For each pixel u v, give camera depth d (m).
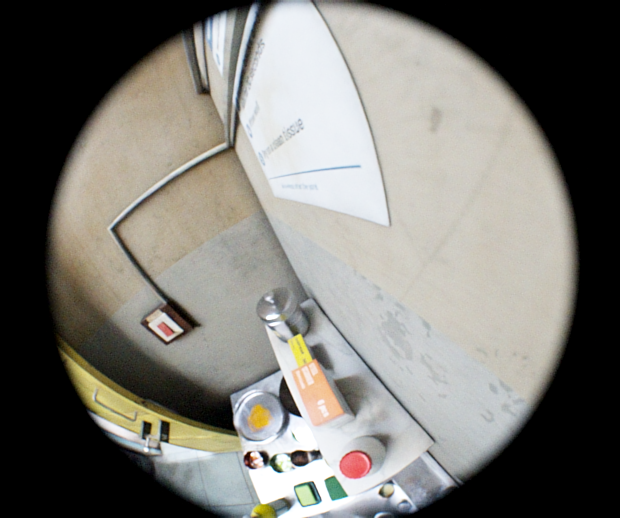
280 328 0.380
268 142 0.143
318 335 0.417
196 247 0.420
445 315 0.066
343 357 0.348
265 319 0.364
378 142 0.052
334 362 0.346
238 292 0.530
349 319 0.248
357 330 0.239
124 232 0.301
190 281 0.445
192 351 0.532
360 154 0.063
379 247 0.092
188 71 0.202
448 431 0.100
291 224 0.254
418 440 0.162
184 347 0.511
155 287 0.397
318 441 0.218
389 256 0.087
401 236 0.071
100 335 0.320
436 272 0.061
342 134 0.063
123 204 0.275
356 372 0.311
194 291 0.462
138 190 0.286
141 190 0.290
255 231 0.480
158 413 0.334
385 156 0.054
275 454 0.388
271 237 0.508
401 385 0.180
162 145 0.273
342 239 0.129
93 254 0.259
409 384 0.151
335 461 0.179
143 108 0.196
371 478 0.136
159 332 0.411
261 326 0.624
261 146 0.168
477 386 0.054
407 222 0.064
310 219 0.168
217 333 0.552
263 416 0.536
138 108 0.188
